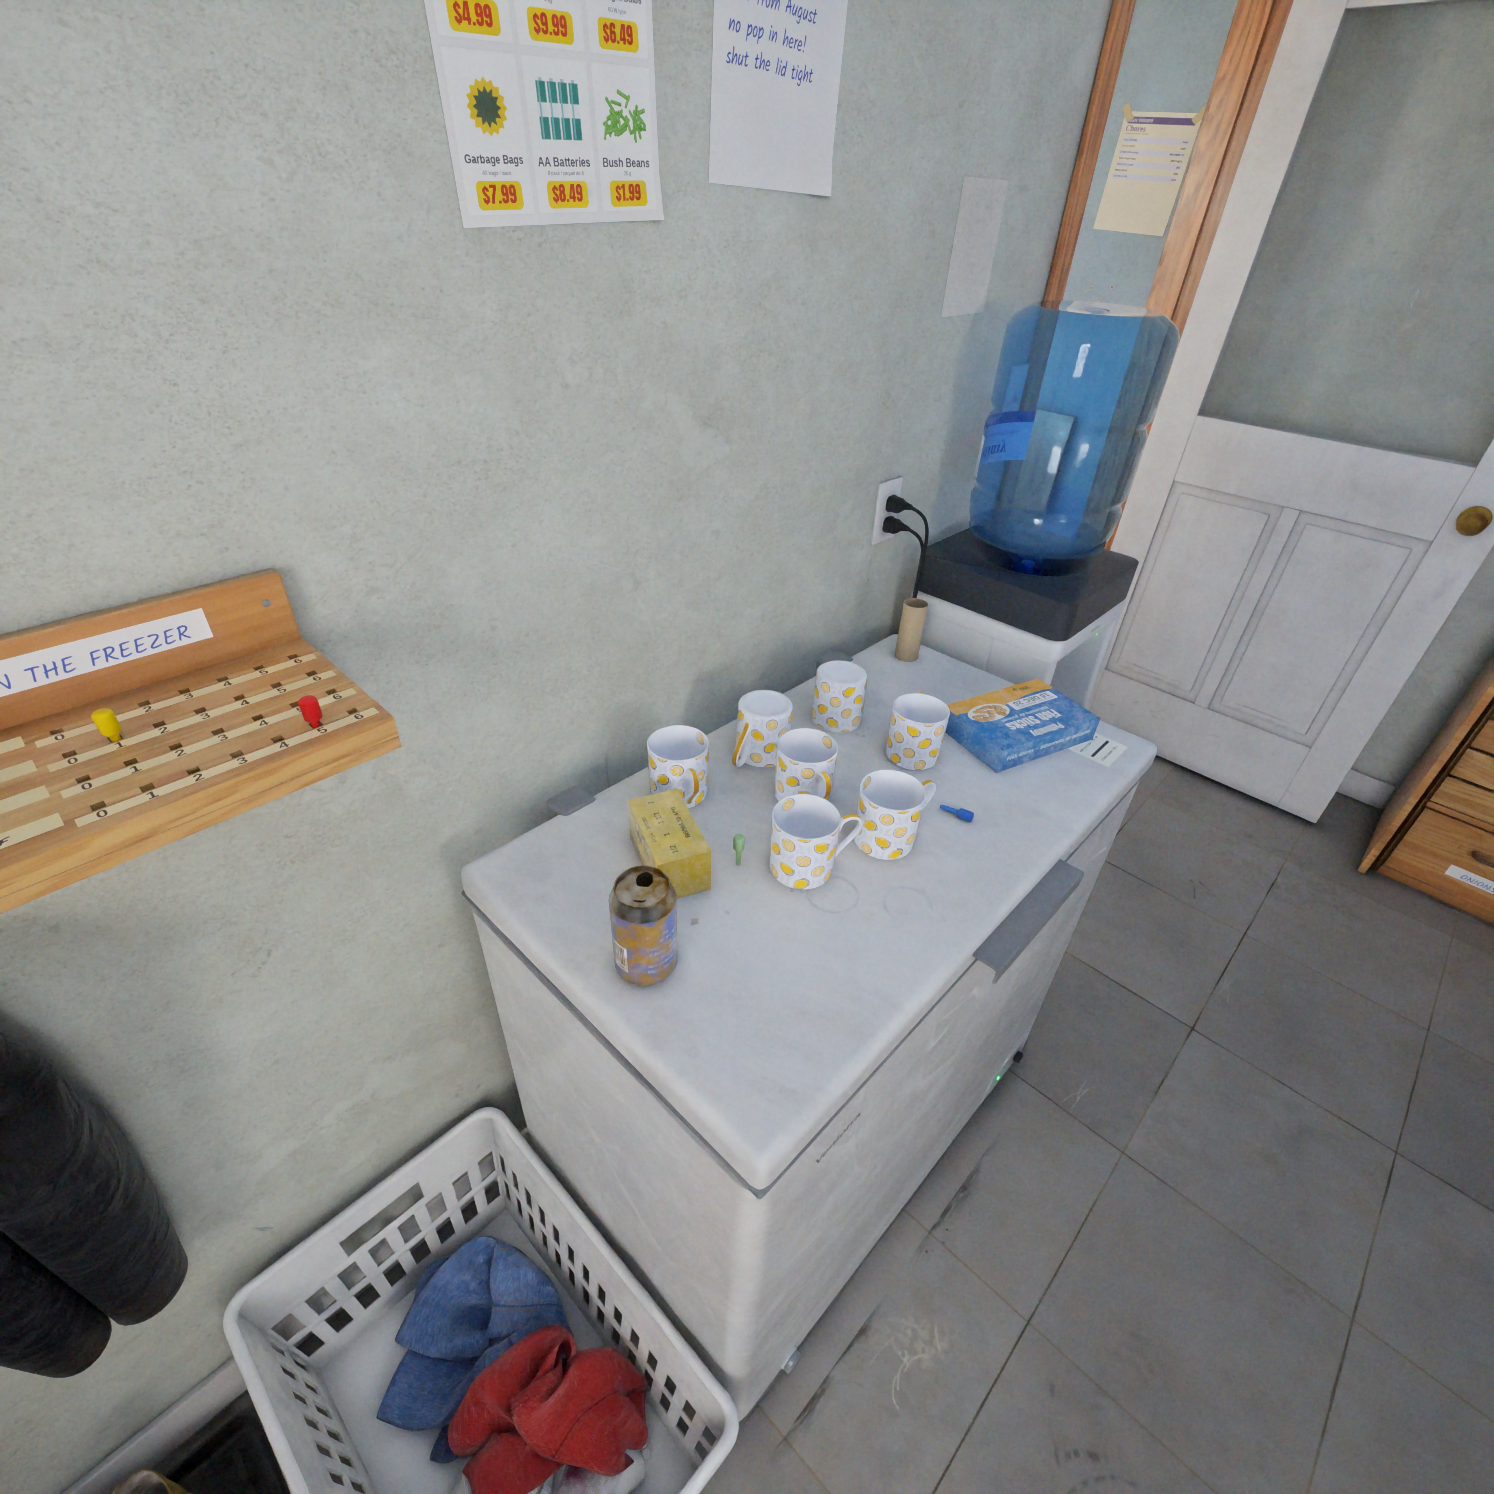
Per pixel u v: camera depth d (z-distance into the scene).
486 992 1.200
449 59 0.642
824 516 1.296
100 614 0.626
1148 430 2.291
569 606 0.986
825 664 1.183
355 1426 1.148
